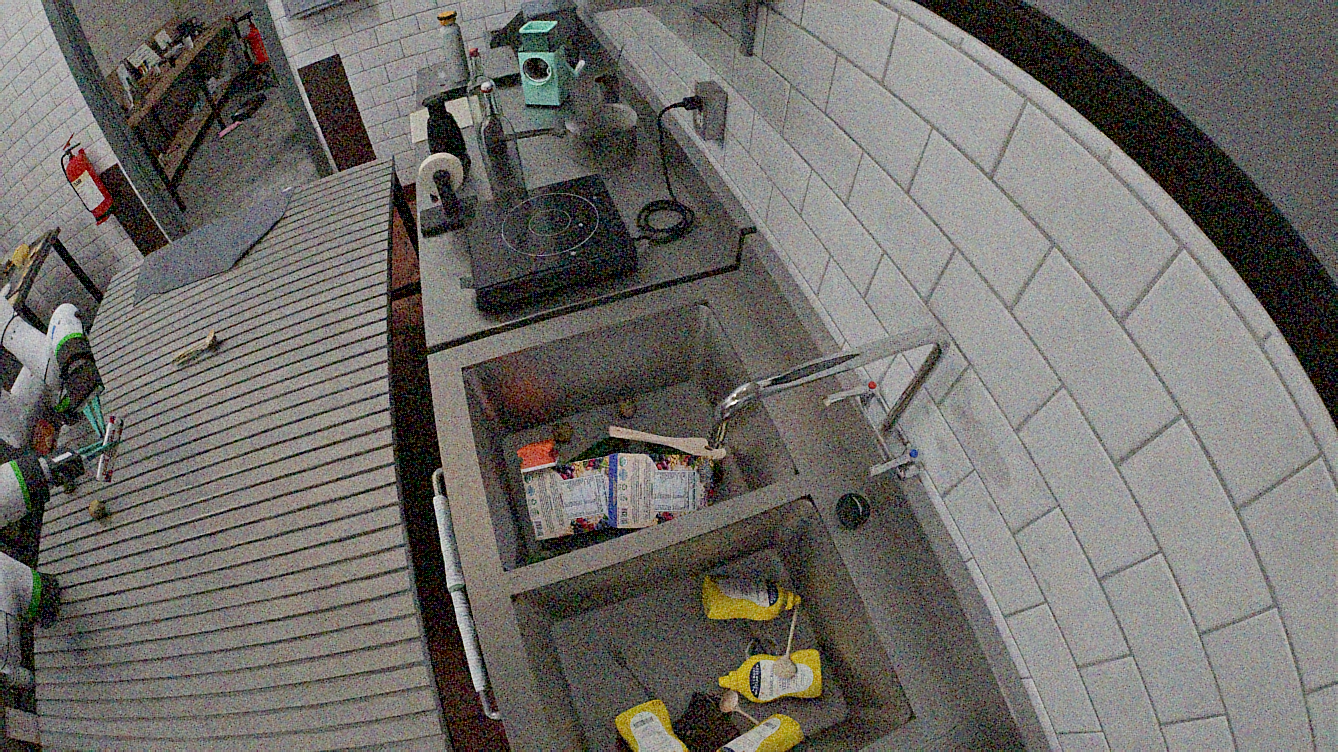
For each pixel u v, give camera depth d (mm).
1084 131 339
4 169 1089
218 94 3560
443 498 930
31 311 1570
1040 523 524
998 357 540
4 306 606
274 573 823
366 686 733
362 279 1226
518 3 2001
